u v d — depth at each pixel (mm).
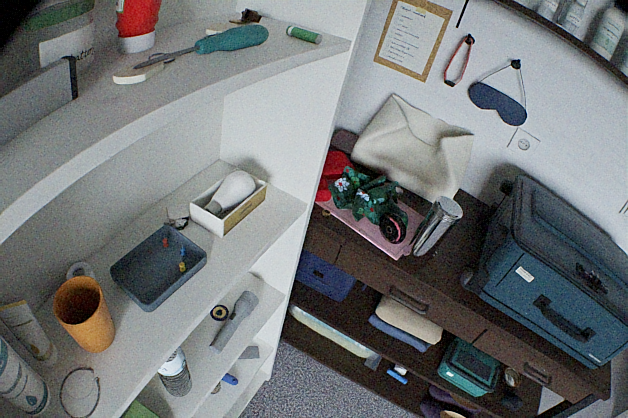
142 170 508
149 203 569
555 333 758
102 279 471
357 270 933
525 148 941
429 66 924
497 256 749
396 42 914
